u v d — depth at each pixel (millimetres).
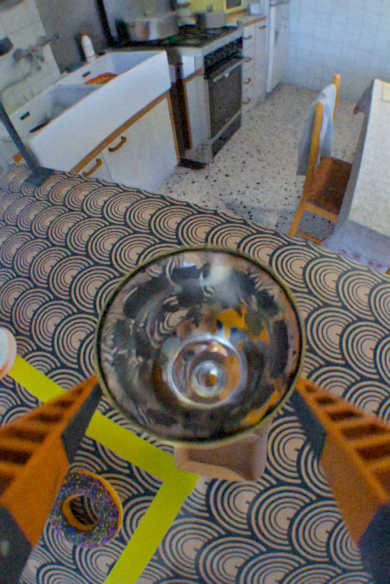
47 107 1092
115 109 1057
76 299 444
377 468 54
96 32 1098
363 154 738
